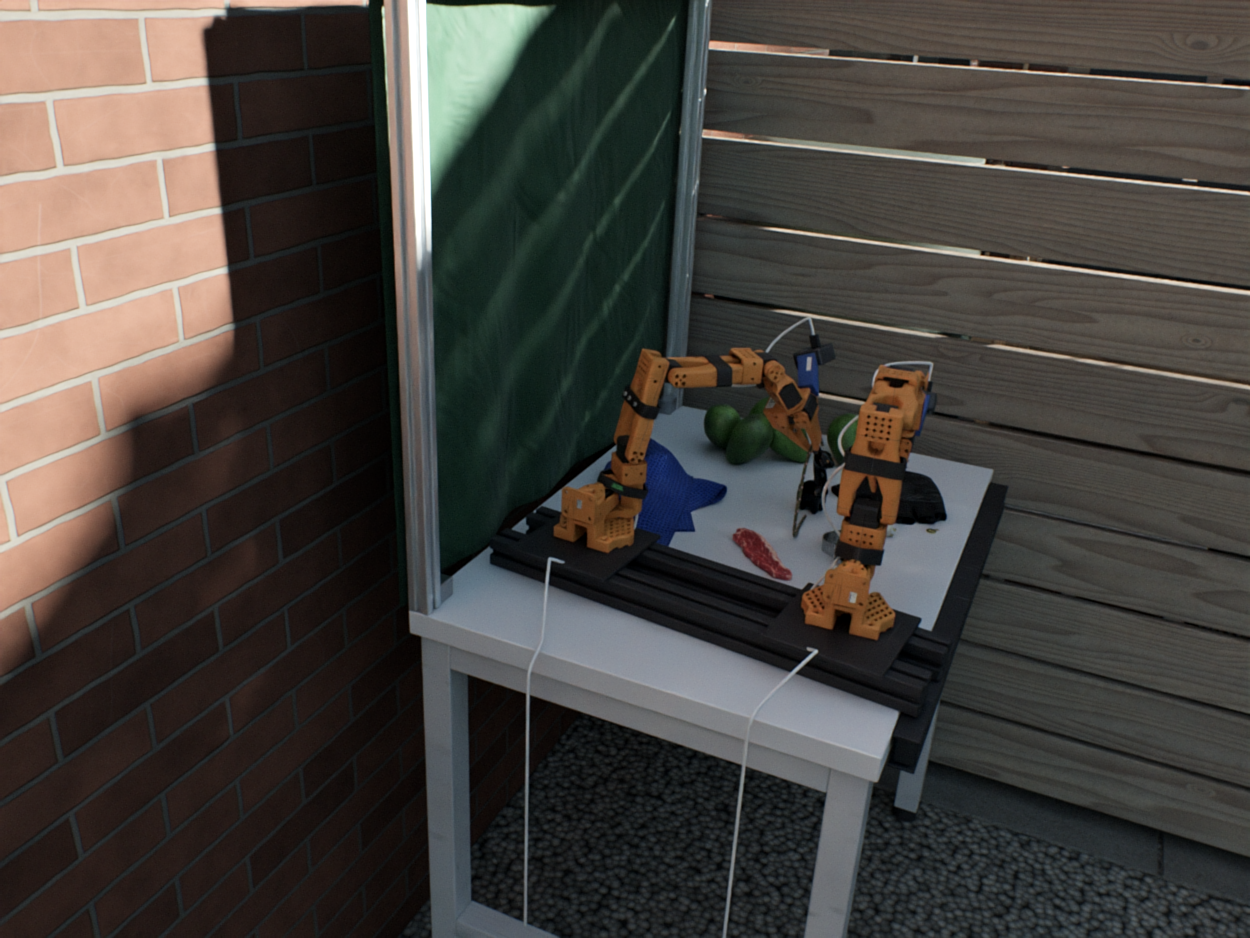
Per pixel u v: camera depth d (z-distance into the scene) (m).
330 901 1.603
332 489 1.395
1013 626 2.051
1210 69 1.606
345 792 1.577
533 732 2.169
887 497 1.291
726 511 1.673
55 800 1.087
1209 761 1.986
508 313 1.489
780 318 2.026
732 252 2.019
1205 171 1.656
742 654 1.319
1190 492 1.832
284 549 1.332
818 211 1.925
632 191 1.753
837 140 1.867
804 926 1.890
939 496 1.719
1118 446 1.924
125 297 1.035
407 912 1.836
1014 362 1.876
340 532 1.431
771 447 1.838
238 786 1.348
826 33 1.813
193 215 1.089
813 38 1.824
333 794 1.549
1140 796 2.067
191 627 1.212
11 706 1.014
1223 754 1.970
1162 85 1.639
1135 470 1.856
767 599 1.375
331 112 1.243
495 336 1.455
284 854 1.470
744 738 1.225
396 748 1.685
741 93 1.907
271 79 1.147
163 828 1.240
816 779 1.215
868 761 1.165
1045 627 2.025
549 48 1.431
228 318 1.164
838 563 1.531
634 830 2.083
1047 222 1.774
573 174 1.556
